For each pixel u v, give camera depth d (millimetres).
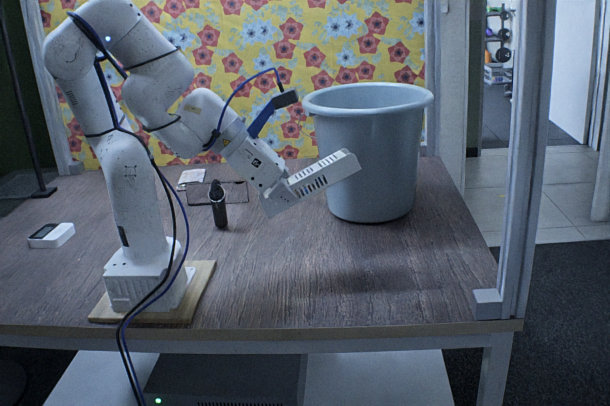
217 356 1360
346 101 1206
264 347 816
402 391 1356
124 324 784
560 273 2209
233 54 1431
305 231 1091
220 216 1114
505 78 6019
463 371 1707
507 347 791
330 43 1404
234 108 1494
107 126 855
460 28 2100
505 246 735
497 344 790
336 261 965
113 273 809
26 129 1335
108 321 820
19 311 862
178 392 1236
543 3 581
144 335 811
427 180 1308
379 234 1053
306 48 1413
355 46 1403
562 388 1573
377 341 798
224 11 1384
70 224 1156
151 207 817
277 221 1147
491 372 814
